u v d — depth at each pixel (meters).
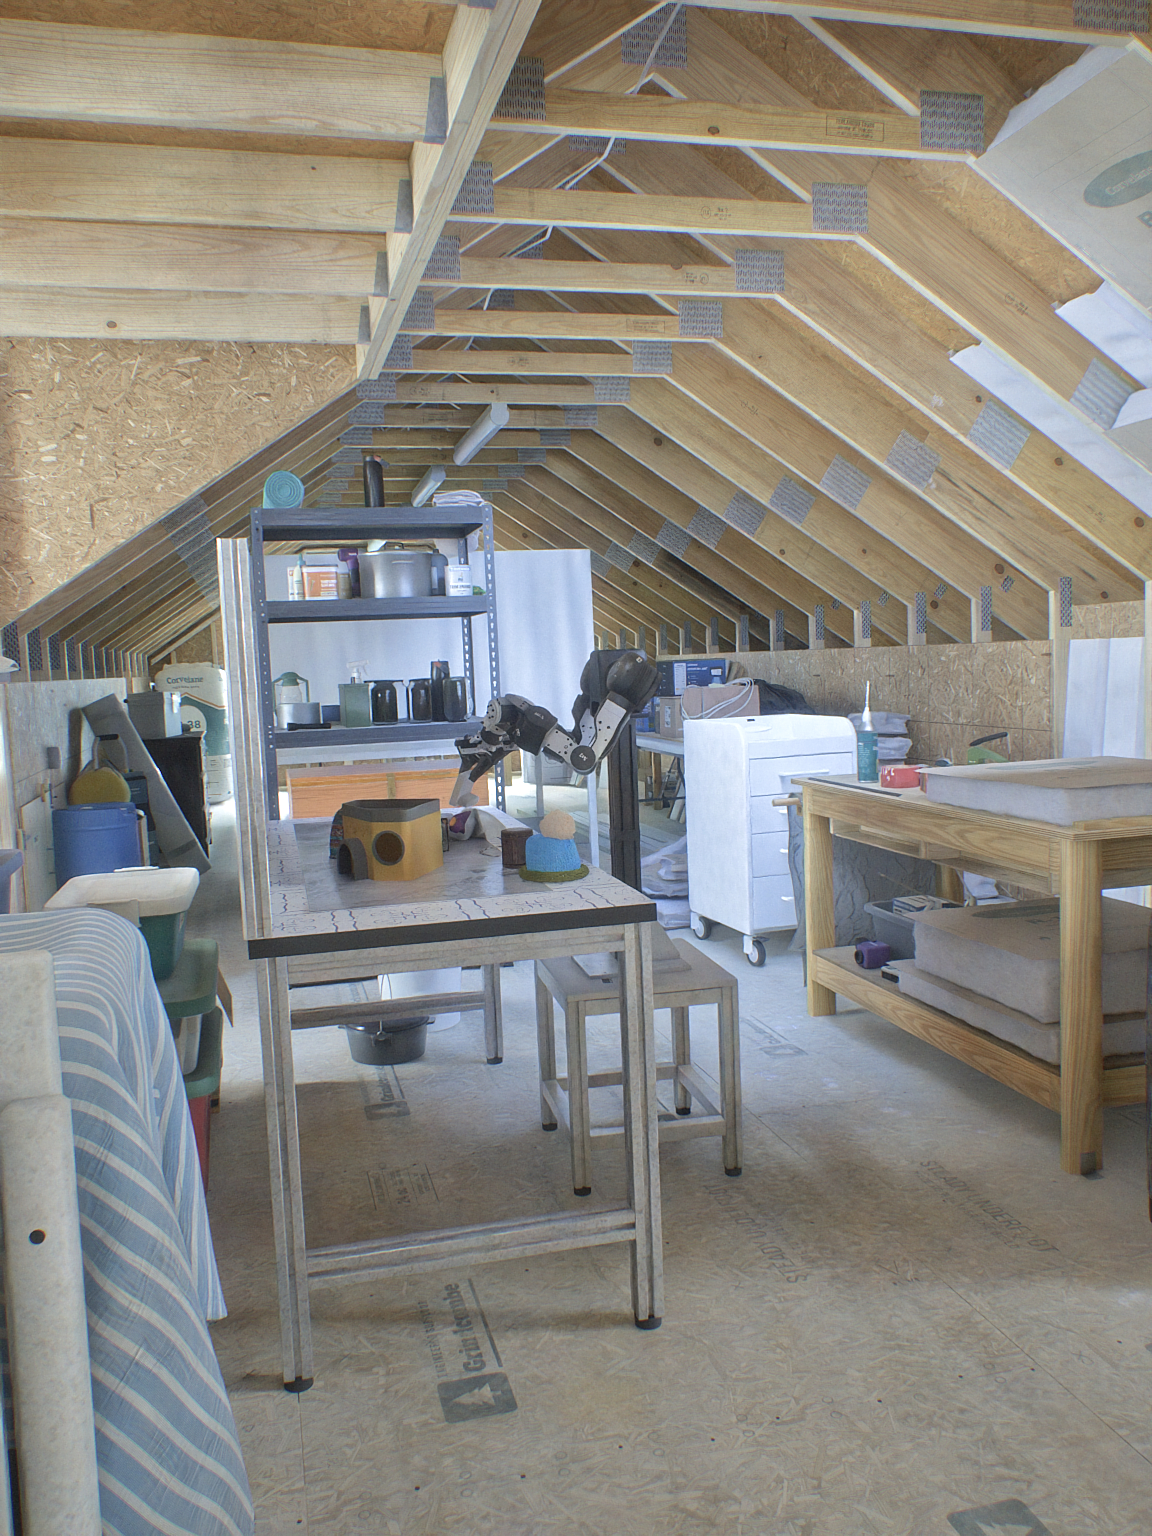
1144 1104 3.228
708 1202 2.760
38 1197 0.878
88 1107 1.024
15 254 3.736
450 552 5.421
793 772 4.785
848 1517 1.742
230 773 11.632
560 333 4.790
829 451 5.768
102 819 5.339
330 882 2.510
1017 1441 1.892
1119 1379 2.039
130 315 4.394
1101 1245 2.491
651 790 10.089
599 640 12.502
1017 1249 2.489
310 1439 1.969
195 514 5.653
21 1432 0.881
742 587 8.302
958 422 4.581
